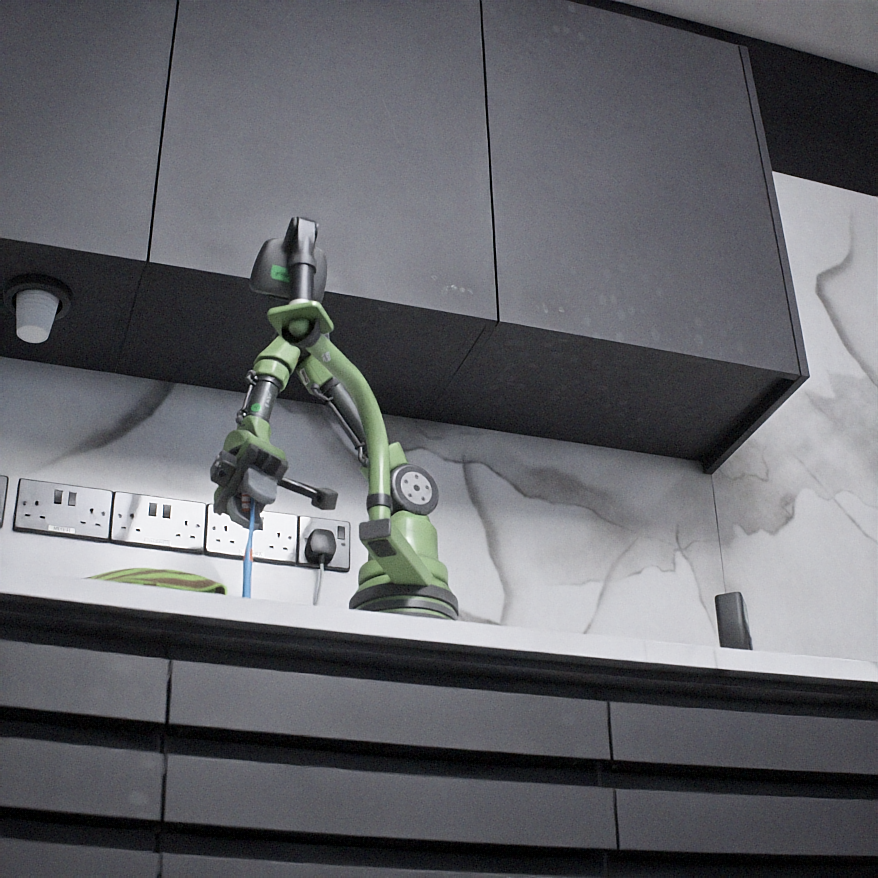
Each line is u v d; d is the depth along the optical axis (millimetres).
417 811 1528
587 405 2466
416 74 2394
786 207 3064
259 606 1561
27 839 1409
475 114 2393
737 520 2613
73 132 2107
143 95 2184
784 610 2551
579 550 2470
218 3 2328
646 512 2554
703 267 2395
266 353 1945
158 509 2240
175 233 2080
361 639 1599
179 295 2158
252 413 1891
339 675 1610
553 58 2524
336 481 2379
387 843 1540
